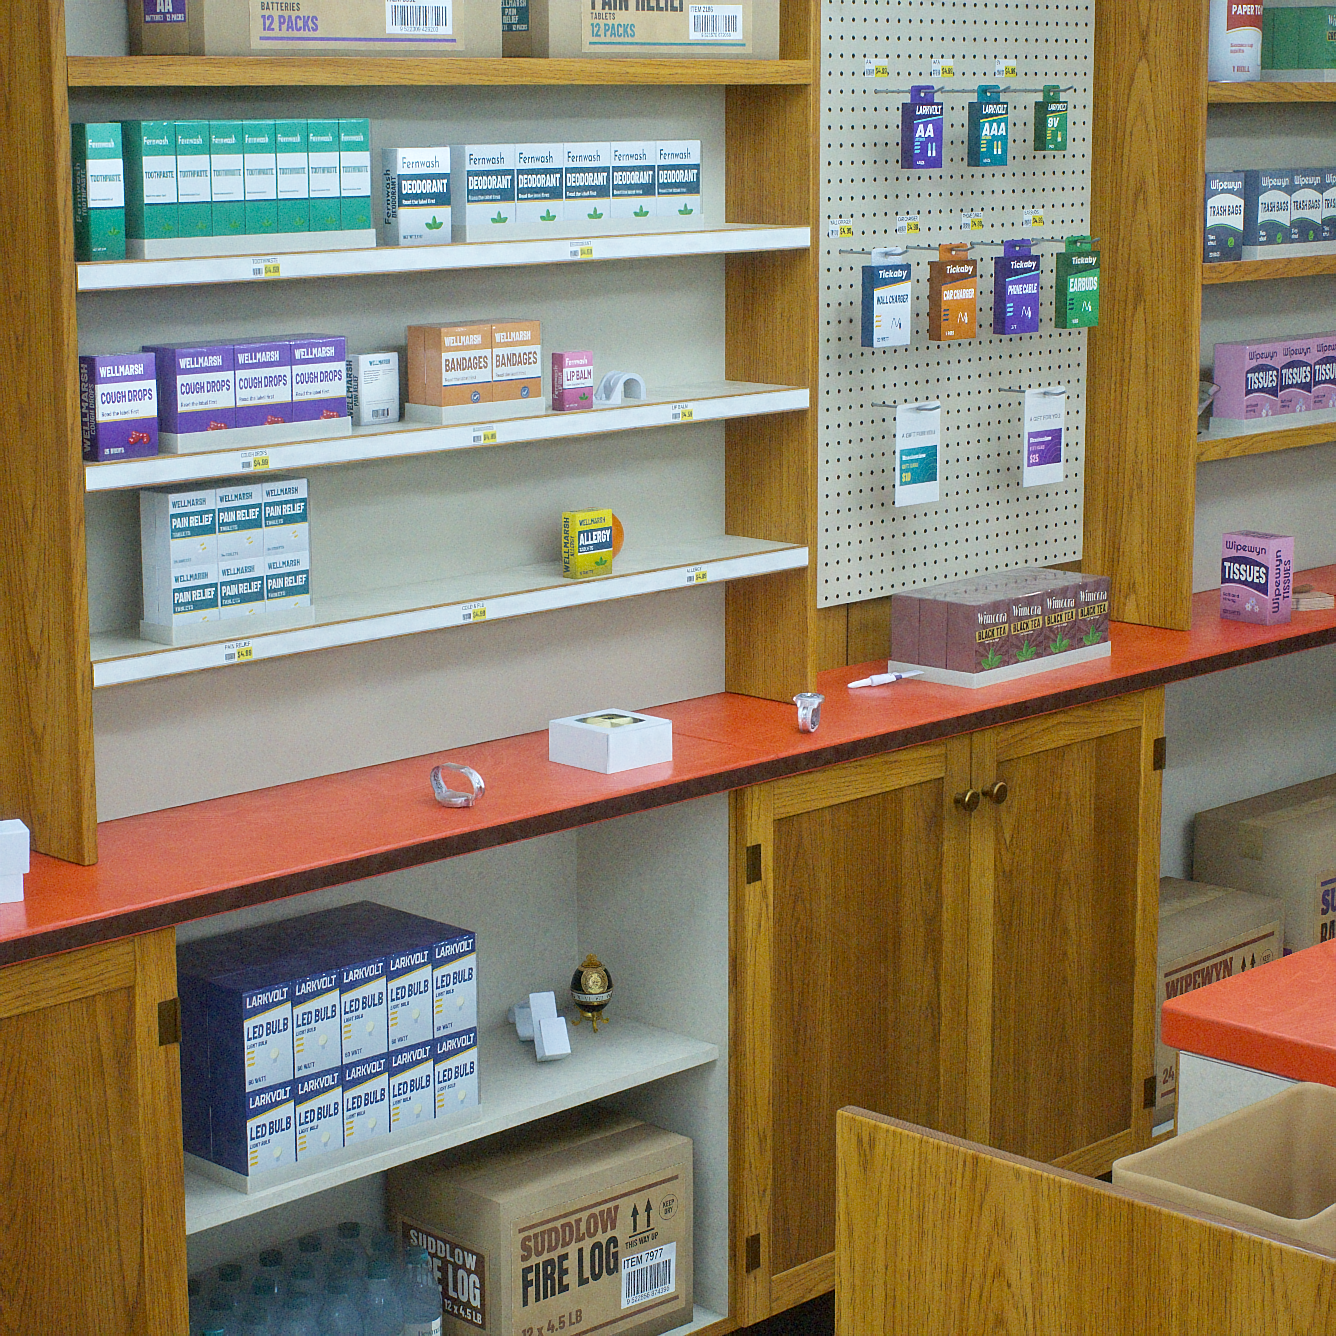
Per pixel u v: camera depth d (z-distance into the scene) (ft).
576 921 13.783
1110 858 15.016
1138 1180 7.868
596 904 13.679
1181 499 15.744
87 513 11.563
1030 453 15.235
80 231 10.903
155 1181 10.923
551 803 12.098
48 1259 10.644
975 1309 7.927
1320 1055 8.831
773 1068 13.358
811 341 13.634
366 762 12.745
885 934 13.806
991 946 14.373
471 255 12.097
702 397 13.180
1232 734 17.496
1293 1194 8.636
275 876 11.060
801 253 13.591
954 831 14.049
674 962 13.377
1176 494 15.761
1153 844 15.244
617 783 12.442
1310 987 9.383
